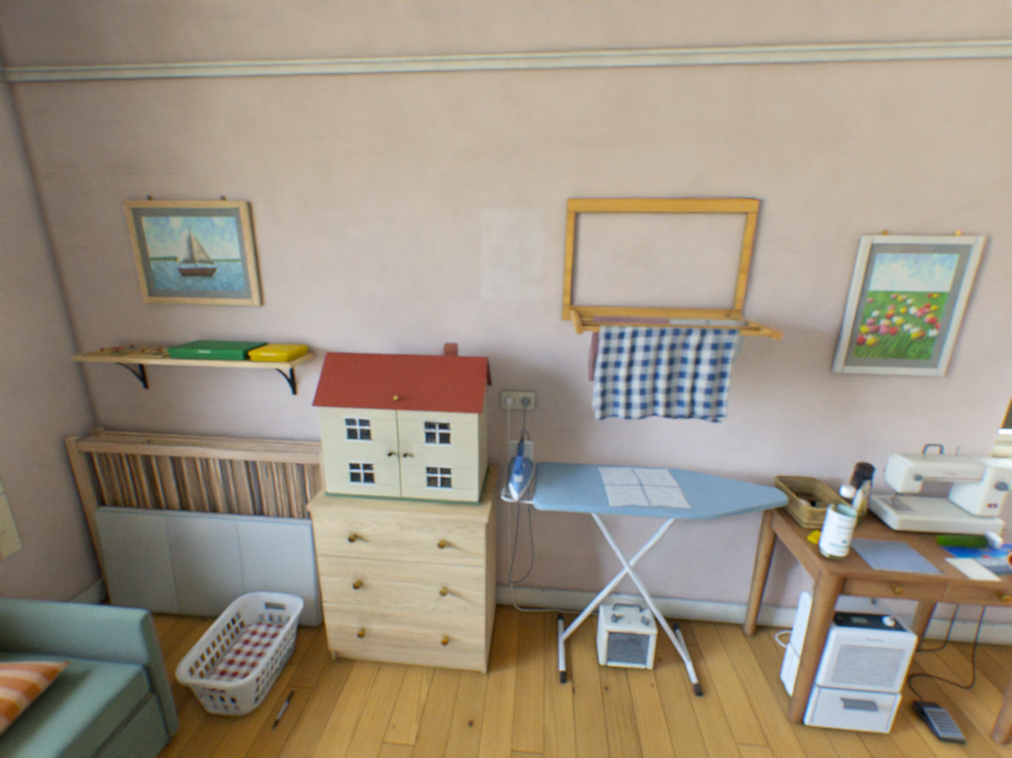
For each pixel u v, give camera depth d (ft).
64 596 7.128
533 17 5.369
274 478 7.509
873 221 5.623
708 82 5.382
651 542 6.321
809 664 5.530
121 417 7.464
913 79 5.184
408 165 5.959
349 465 5.908
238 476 7.262
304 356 6.567
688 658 6.593
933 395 6.133
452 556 5.876
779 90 5.337
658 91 5.457
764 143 5.502
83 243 6.689
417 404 5.588
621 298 6.171
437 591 6.054
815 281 5.878
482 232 6.104
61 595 7.082
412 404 5.592
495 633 7.134
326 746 5.502
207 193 6.311
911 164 5.417
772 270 5.890
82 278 6.845
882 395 6.197
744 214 5.739
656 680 6.385
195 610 7.337
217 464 7.236
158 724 5.160
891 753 5.488
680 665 6.618
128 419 7.462
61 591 7.080
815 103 5.338
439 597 6.079
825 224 5.683
